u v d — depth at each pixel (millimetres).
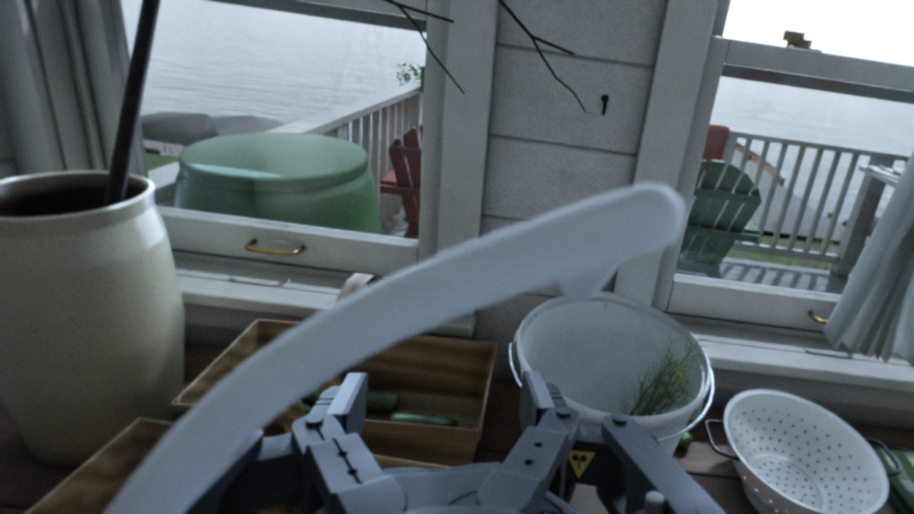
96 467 548
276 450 138
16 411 603
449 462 683
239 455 126
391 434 657
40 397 591
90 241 573
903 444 906
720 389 941
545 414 162
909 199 739
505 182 806
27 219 533
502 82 752
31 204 638
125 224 603
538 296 878
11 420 699
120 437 575
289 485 137
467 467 132
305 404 733
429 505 114
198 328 904
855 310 805
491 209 822
